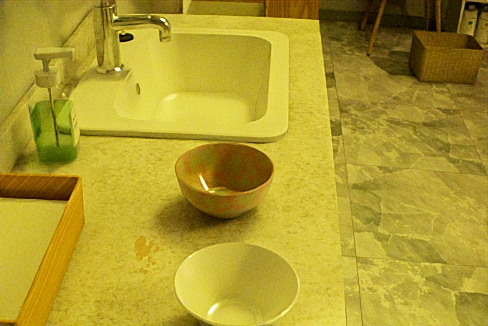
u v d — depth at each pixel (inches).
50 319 26.32
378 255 82.02
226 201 28.91
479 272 79.12
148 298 27.13
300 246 29.49
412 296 76.13
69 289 27.66
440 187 93.75
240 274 26.21
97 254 29.40
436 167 98.02
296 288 23.93
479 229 85.87
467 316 73.30
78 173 34.66
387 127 107.83
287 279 24.81
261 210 31.67
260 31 49.20
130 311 26.57
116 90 41.39
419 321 72.95
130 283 27.86
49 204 29.67
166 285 27.71
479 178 95.65
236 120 48.18
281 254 29.09
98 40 41.96
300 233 30.22
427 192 92.76
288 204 32.01
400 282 78.05
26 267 26.31
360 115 111.17
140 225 30.96
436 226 86.48
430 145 103.22
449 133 106.41
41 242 27.54
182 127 37.26
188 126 37.34
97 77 43.08
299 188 33.07
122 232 30.59
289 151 35.89
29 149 36.84
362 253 82.39
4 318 24.10
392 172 96.92
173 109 49.78
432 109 113.24
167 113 49.28
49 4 39.84
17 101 36.57
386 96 117.11
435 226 86.49
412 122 109.29
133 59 45.31
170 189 33.23
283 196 32.54
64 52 31.60
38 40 38.74
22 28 35.96
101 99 40.42
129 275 28.25
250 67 49.69
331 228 30.47
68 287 27.76
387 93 118.10
